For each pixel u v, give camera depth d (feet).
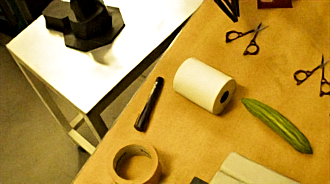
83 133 6.098
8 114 6.601
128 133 2.516
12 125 6.426
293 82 2.562
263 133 2.358
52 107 4.805
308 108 2.413
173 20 3.640
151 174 2.137
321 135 2.273
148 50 3.441
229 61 2.765
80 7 3.340
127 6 3.886
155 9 3.784
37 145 6.080
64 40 3.675
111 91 3.247
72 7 3.332
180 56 2.866
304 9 2.998
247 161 1.790
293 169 2.169
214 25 3.020
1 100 6.849
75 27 3.523
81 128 6.165
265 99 2.514
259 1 3.000
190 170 2.284
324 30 2.820
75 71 3.425
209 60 2.799
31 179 5.687
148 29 3.614
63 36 3.761
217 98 2.324
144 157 2.387
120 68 3.359
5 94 6.929
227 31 2.957
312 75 2.572
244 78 2.649
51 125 6.295
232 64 2.743
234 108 2.510
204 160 2.311
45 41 3.764
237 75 2.675
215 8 3.146
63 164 5.786
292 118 2.388
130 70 3.326
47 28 3.880
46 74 3.465
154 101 2.605
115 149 2.274
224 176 1.762
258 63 2.713
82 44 3.592
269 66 2.681
